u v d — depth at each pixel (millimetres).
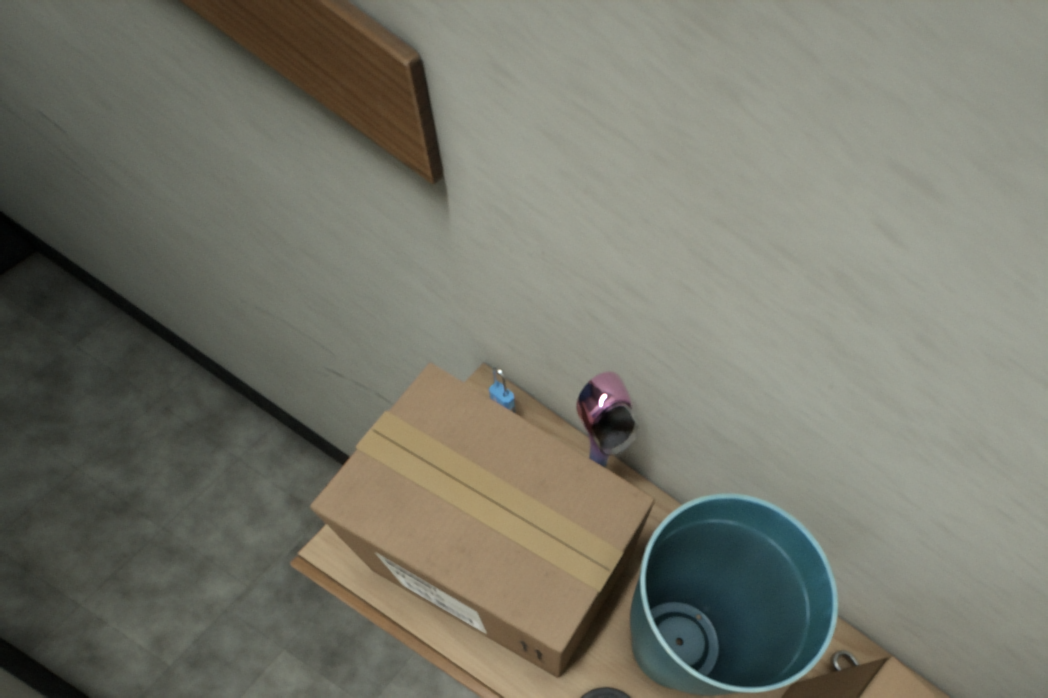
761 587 411
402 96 302
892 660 348
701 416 399
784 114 219
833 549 440
